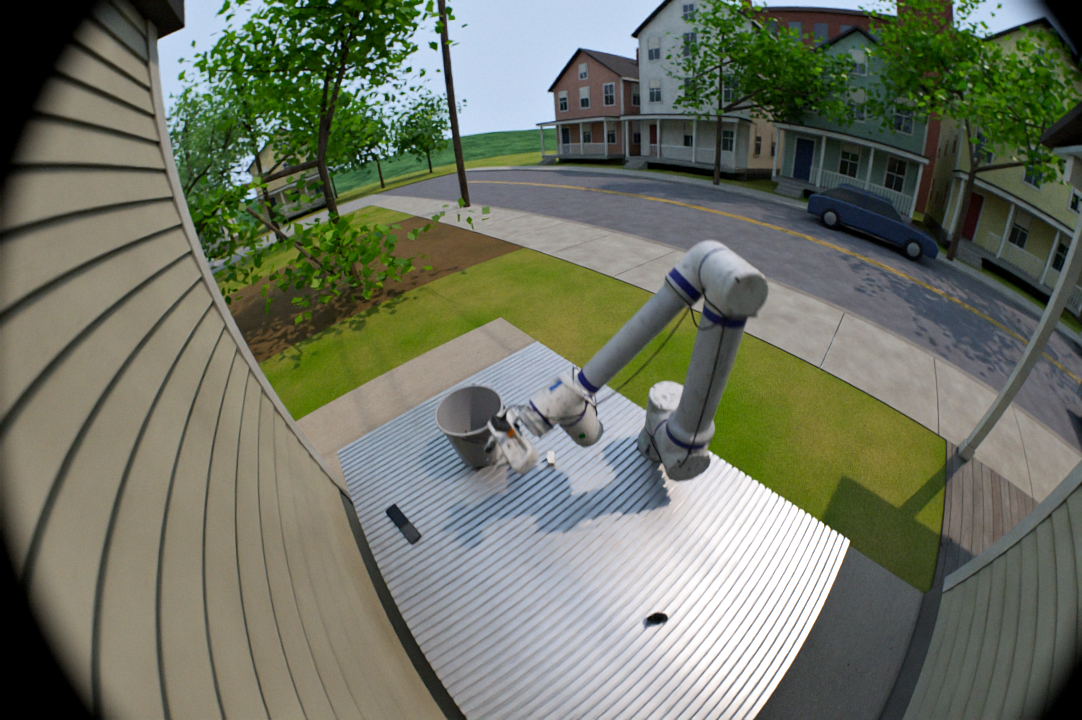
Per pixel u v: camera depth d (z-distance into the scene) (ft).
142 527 0.681
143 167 1.165
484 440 3.904
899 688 2.173
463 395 4.520
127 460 0.746
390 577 3.059
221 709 0.456
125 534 0.544
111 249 0.830
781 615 2.442
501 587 3.049
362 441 4.751
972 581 2.255
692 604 2.778
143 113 0.978
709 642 2.397
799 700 2.899
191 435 1.534
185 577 0.820
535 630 2.672
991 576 1.868
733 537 3.313
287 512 2.635
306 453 4.280
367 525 3.584
